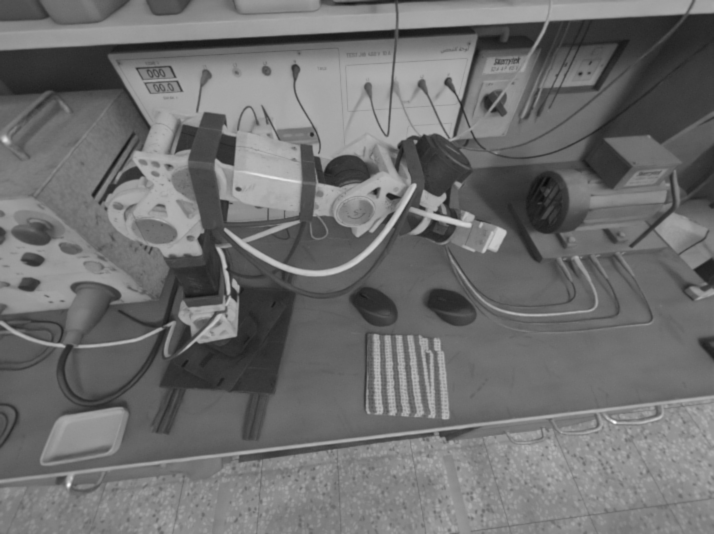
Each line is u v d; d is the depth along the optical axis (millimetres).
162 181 241
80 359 564
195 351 533
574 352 557
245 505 1082
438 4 401
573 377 530
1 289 545
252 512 1070
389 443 1191
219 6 412
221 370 512
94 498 1101
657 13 412
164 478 1134
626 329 583
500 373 537
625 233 696
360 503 1081
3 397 525
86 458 457
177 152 243
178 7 386
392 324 596
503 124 705
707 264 731
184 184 246
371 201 305
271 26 381
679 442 1178
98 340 586
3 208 403
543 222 652
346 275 669
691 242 926
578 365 543
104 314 620
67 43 374
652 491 1088
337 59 494
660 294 628
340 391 522
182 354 530
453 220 313
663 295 626
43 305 601
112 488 1118
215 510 1075
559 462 1145
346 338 580
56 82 608
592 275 659
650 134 713
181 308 419
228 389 494
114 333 594
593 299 623
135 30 371
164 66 477
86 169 477
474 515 1056
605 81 721
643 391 515
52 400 521
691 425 1212
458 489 1100
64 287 560
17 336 593
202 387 505
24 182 409
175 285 648
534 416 495
